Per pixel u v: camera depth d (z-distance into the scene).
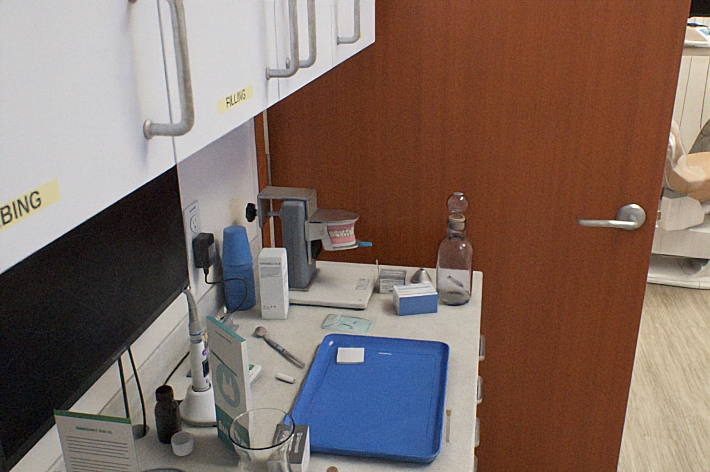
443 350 1.309
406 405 1.157
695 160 3.883
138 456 1.050
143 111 0.518
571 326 1.811
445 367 1.241
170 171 1.109
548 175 1.682
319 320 1.448
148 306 1.061
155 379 1.225
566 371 1.862
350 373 1.251
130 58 0.495
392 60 1.668
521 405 1.931
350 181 1.807
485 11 1.580
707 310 3.320
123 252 0.977
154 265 1.073
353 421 1.118
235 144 1.565
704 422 2.512
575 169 1.662
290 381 1.226
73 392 0.875
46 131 0.405
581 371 1.851
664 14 1.499
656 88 1.556
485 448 2.011
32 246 0.398
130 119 0.499
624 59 1.549
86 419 0.800
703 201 3.531
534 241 1.751
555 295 1.790
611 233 1.698
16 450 0.771
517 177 1.702
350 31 1.252
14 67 0.375
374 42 1.663
